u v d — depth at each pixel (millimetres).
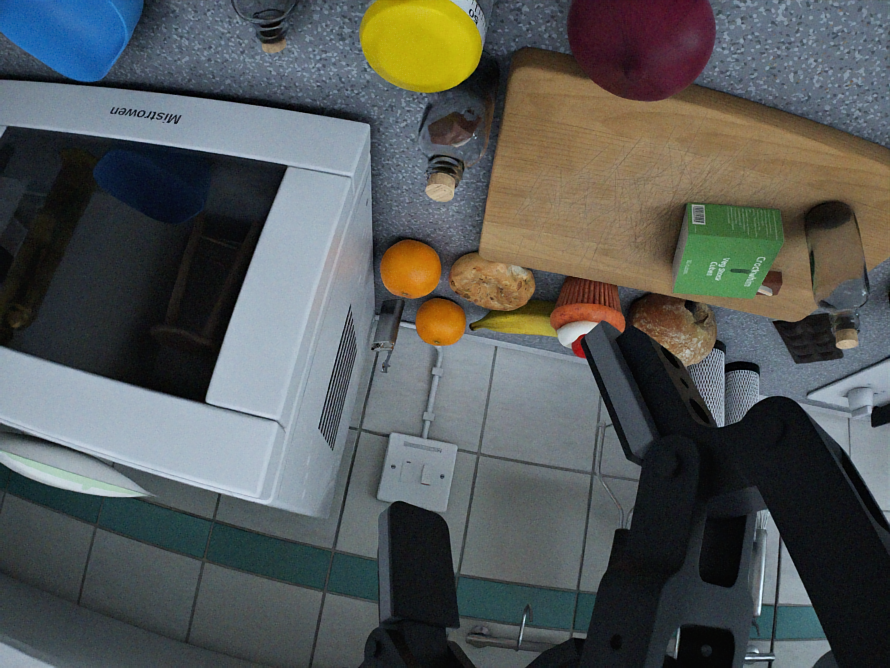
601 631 78
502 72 326
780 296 461
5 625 383
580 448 705
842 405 729
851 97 275
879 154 294
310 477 425
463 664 130
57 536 571
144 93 357
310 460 412
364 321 587
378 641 129
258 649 565
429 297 652
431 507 646
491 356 736
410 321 730
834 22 235
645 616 74
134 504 603
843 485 64
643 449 98
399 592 138
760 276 390
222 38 325
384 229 527
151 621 556
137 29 320
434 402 704
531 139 348
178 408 282
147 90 379
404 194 468
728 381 668
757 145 307
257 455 279
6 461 329
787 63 269
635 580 79
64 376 277
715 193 358
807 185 326
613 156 347
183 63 349
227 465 275
